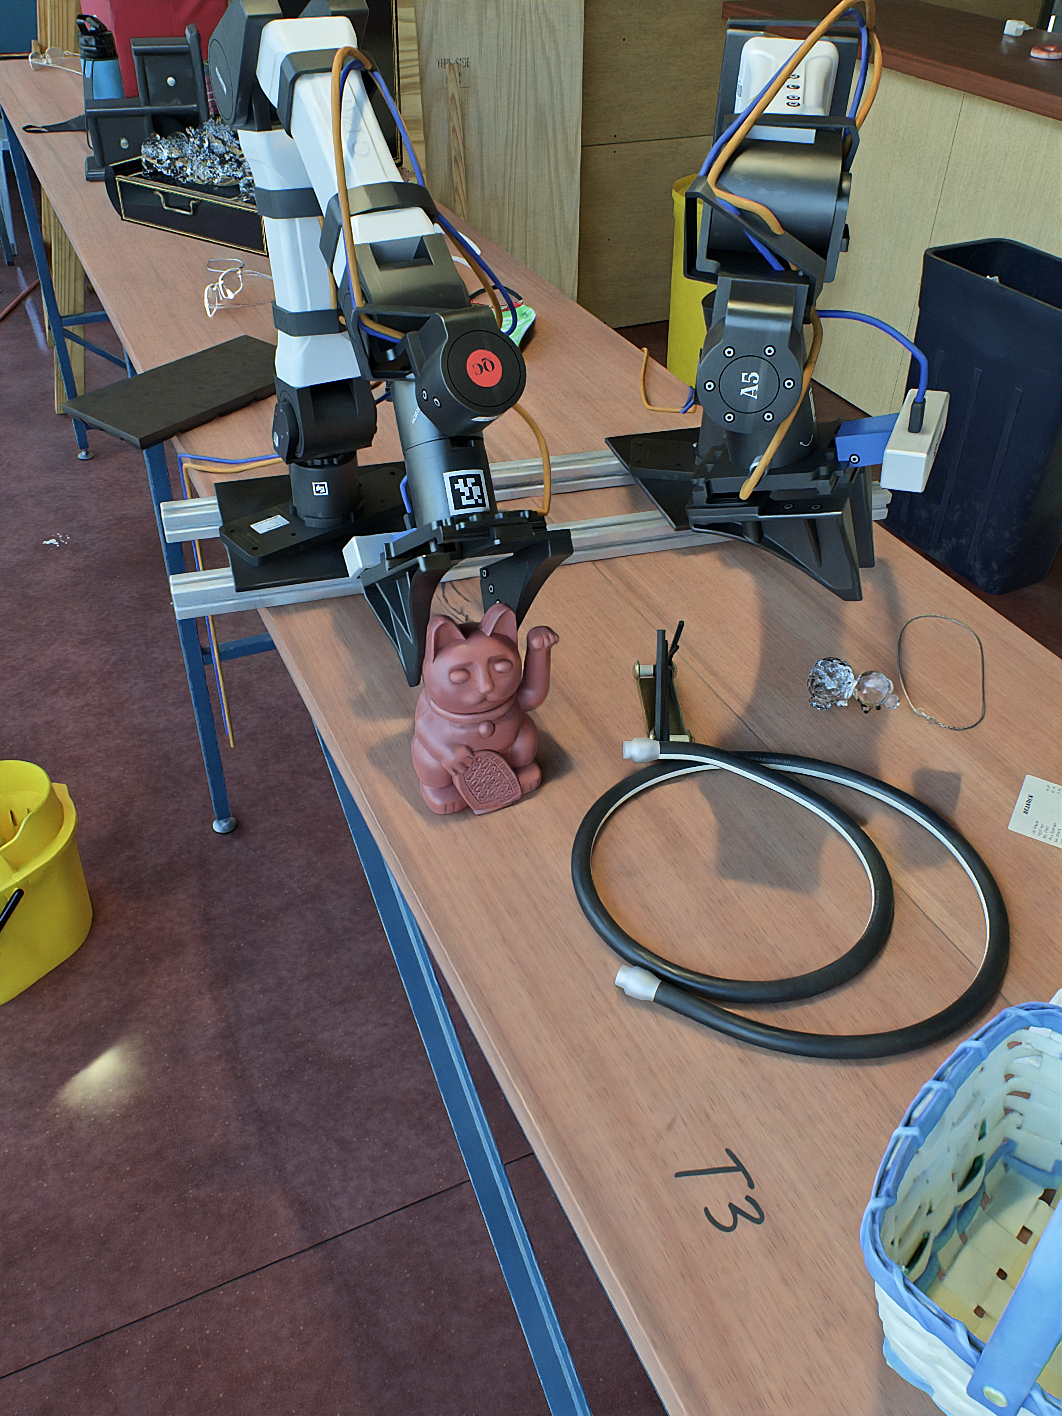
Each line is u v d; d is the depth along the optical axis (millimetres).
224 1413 1491
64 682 2662
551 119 3744
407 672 818
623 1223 611
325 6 809
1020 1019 582
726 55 803
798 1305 580
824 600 1083
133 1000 1986
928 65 3175
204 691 2087
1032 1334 412
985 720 950
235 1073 1881
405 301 765
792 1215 617
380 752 897
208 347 1508
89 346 3329
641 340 4381
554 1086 674
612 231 4214
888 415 715
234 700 2629
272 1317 1586
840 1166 639
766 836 838
